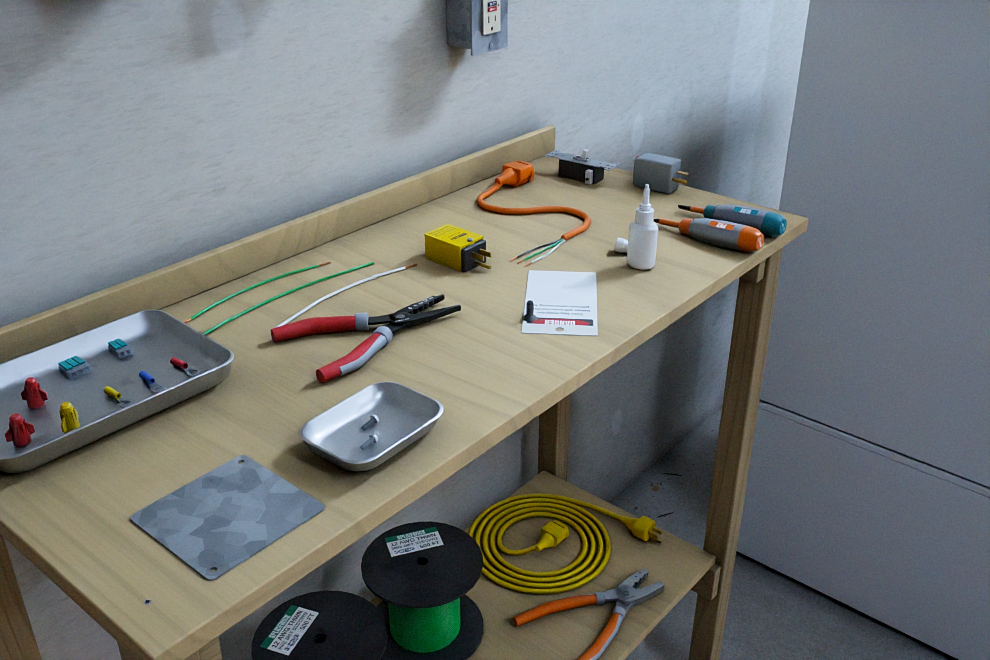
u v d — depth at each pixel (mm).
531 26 1382
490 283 1067
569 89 1500
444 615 1301
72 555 683
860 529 1714
